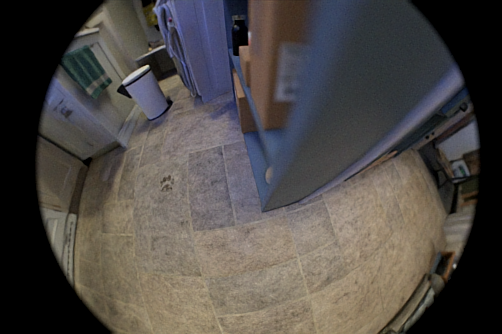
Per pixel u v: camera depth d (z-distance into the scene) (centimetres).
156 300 26.4
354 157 15.9
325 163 13.7
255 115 21.4
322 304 30.1
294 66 10.4
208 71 69.7
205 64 63.6
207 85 78.1
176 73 133.4
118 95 55.9
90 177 53.5
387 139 12.2
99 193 48.5
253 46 13.0
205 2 29.2
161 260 38.1
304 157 10.3
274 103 14.9
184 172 60.8
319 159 11.8
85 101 26.9
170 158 64.6
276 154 17.7
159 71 138.2
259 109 19.2
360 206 52.7
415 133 35.4
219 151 67.0
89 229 34.0
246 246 45.8
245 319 27.9
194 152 66.6
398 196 53.4
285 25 6.4
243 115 52.2
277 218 51.8
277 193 21.2
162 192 54.8
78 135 34.3
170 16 29.0
